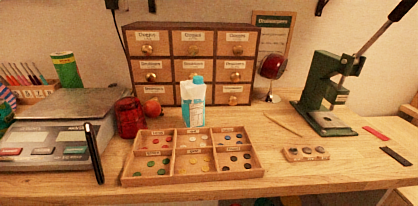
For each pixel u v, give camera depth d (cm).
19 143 41.1
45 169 39.0
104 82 78.4
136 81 61.0
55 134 43.1
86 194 35.8
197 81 50.3
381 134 54.6
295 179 40.2
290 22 71.6
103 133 44.6
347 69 48.2
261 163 40.7
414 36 78.6
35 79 61.3
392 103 95.4
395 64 84.5
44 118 45.0
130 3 65.1
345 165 44.0
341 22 73.6
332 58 53.6
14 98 62.1
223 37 56.4
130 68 58.8
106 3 58.6
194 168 41.7
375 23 74.8
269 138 52.5
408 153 48.0
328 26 74.0
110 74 76.9
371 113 97.5
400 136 78.5
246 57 60.0
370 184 41.0
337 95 52.3
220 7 68.0
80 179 38.7
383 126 85.0
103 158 44.2
